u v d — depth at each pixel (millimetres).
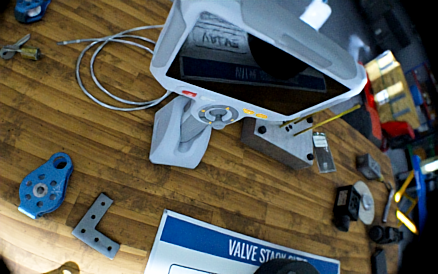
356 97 2916
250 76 159
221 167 372
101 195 265
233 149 398
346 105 2638
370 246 507
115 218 267
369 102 2753
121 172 291
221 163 375
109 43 352
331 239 441
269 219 381
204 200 335
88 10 355
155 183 308
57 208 239
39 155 249
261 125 392
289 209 412
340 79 148
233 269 314
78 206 252
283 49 127
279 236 378
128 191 287
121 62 351
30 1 273
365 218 531
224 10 103
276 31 113
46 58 292
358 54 3764
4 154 228
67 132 275
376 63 2922
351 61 143
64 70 300
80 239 236
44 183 216
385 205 618
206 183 347
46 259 214
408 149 3503
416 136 3224
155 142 306
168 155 300
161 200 304
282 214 399
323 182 493
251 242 345
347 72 141
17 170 231
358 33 4417
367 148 676
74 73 306
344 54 140
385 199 630
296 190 440
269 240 365
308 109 202
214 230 323
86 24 343
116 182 284
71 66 307
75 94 297
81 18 343
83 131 285
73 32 327
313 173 486
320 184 485
